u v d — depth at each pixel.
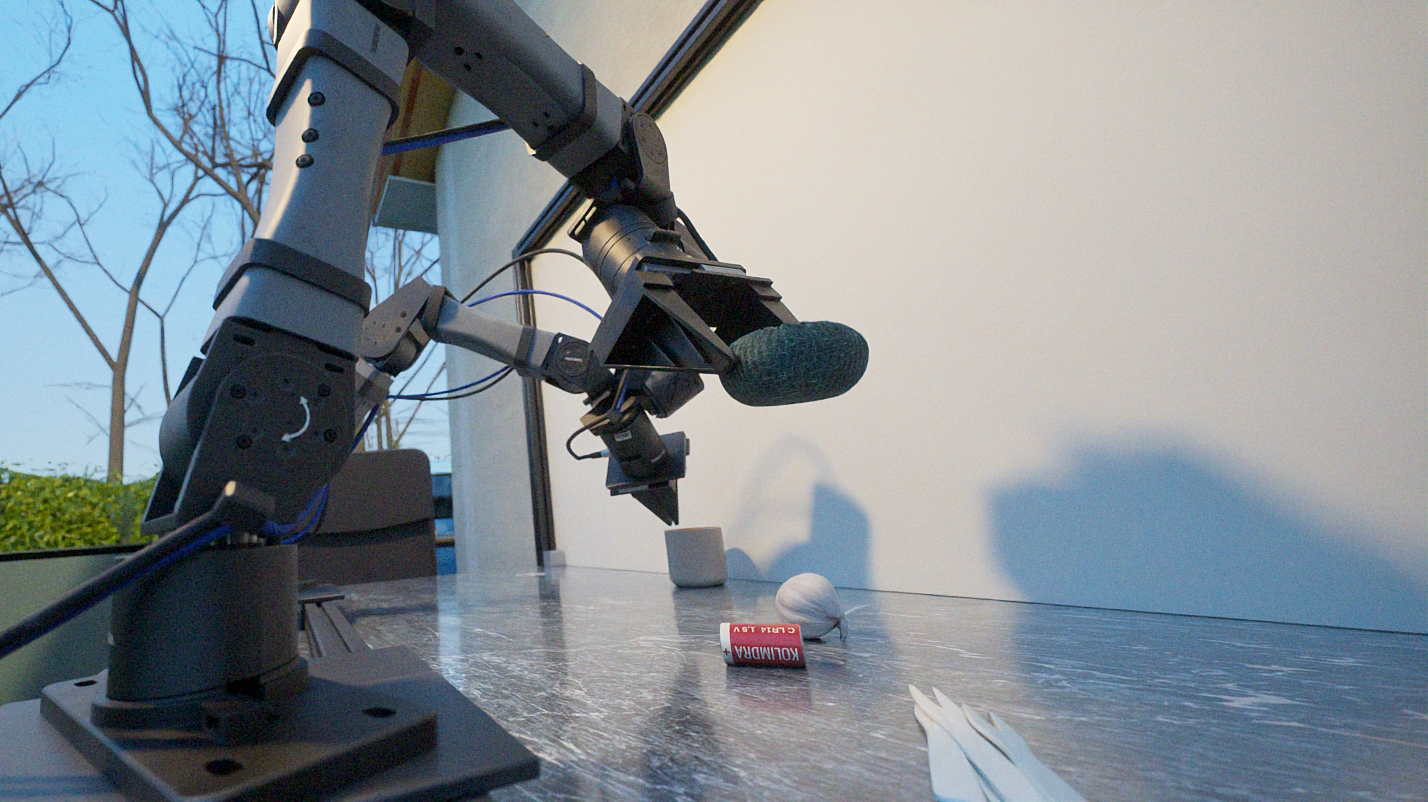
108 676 0.190
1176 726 0.227
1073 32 0.468
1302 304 0.362
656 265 0.373
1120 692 0.268
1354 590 0.344
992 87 0.521
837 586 0.665
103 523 7.710
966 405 0.540
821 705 0.280
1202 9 0.402
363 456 1.366
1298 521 0.363
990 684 0.292
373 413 0.745
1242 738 0.213
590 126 0.417
